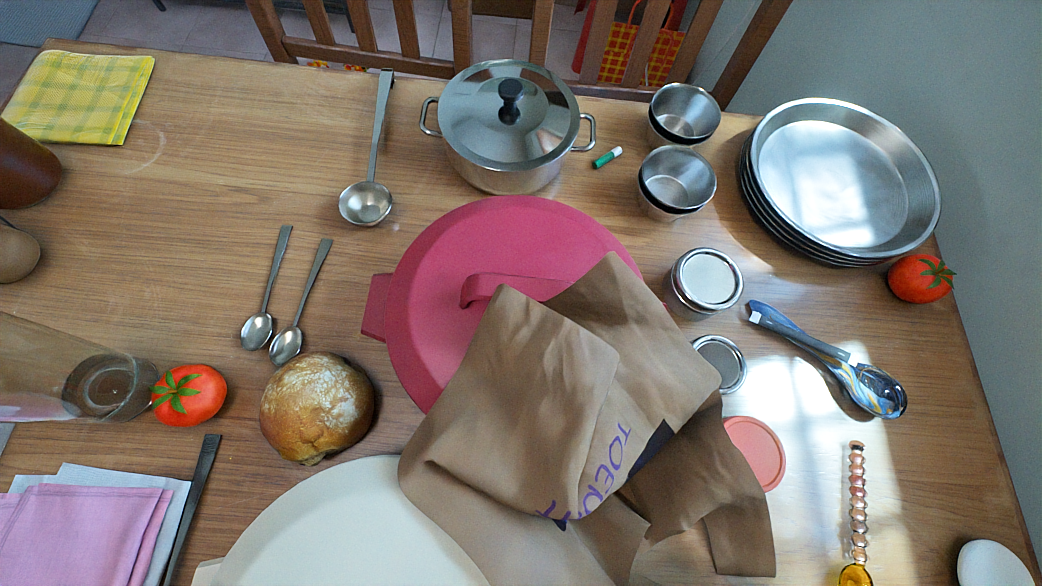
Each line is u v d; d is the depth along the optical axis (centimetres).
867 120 53.3
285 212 48.3
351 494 28.1
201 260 45.6
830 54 78.1
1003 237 47.9
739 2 114.2
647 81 125.3
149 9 159.0
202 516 37.2
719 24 125.0
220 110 52.8
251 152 50.9
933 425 43.8
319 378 36.3
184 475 38.2
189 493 37.2
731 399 43.6
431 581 26.4
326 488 28.7
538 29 70.9
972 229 51.2
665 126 54.3
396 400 41.6
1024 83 47.4
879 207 50.3
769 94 96.1
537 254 36.5
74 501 36.3
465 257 36.1
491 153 44.1
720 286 43.4
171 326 42.9
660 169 50.6
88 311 43.0
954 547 39.8
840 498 40.7
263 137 51.7
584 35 147.7
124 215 47.0
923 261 45.7
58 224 46.1
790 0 65.3
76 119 50.4
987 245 49.4
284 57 83.4
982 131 51.2
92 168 48.8
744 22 110.5
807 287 48.7
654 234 50.0
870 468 41.9
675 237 50.1
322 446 36.0
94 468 37.8
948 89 55.8
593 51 75.3
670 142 50.5
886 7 66.8
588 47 74.7
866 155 53.1
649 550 38.2
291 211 48.3
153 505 35.7
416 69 82.8
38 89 51.6
